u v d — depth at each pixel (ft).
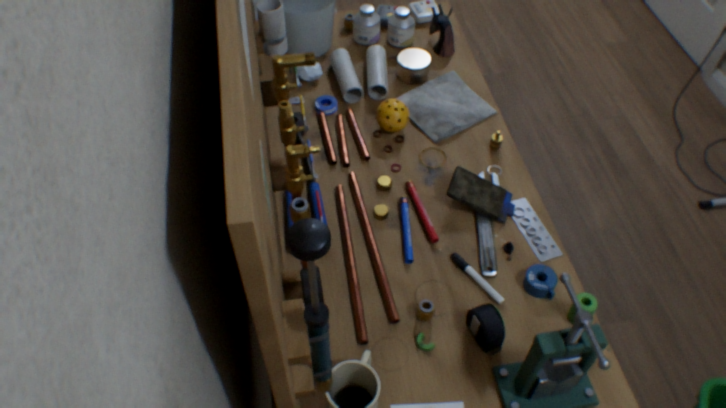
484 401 3.224
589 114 8.210
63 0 1.037
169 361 1.458
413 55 4.808
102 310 1.023
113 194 1.179
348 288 3.657
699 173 7.543
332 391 3.130
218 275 2.549
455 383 3.285
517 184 4.188
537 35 9.328
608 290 6.474
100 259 1.048
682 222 7.057
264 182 2.307
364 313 3.551
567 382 3.081
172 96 2.006
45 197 0.847
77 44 1.081
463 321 3.522
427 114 4.546
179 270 1.730
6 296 0.698
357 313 3.497
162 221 1.591
